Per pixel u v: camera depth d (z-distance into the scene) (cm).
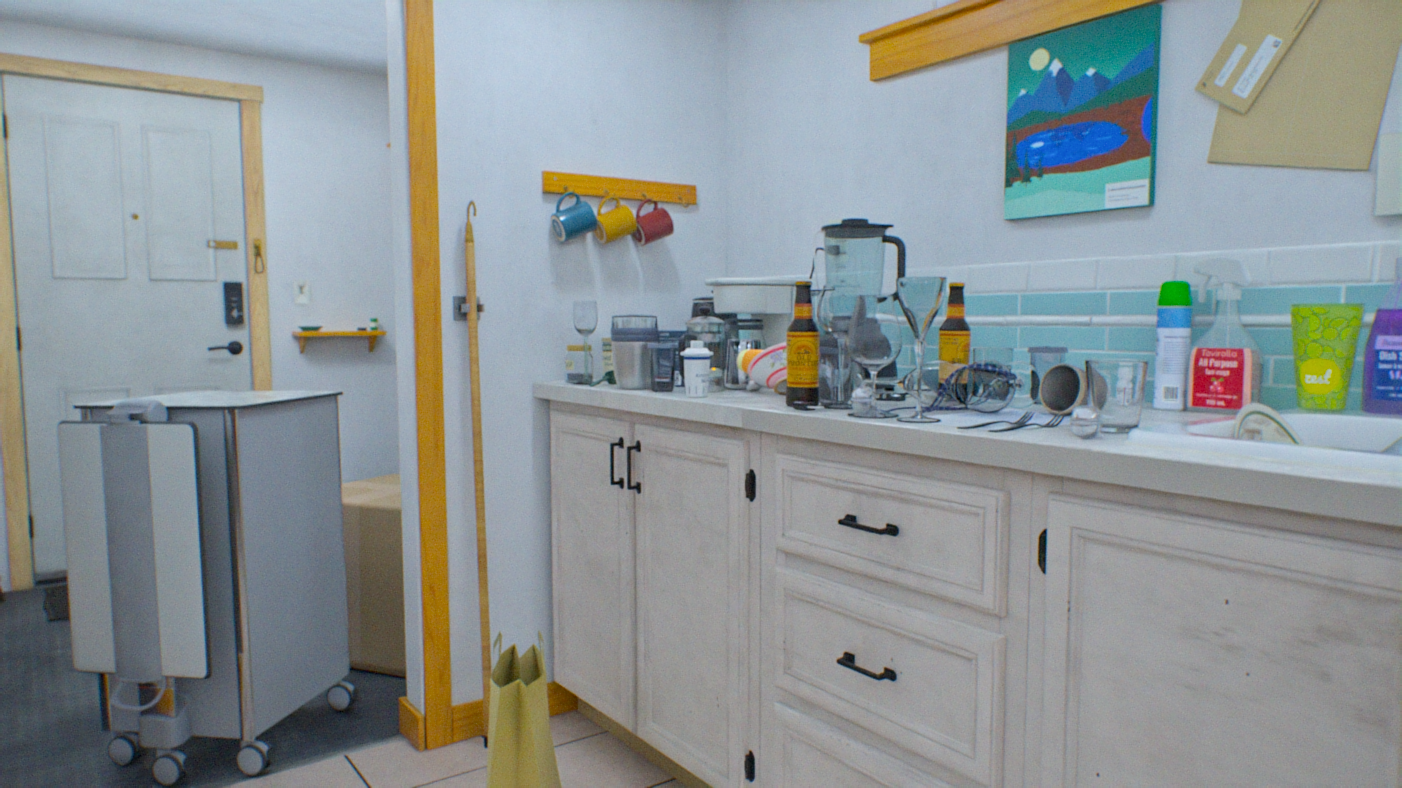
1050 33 190.0
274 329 429.9
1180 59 171.4
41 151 375.9
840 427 155.7
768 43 263.0
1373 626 97.9
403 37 224.3
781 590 174.0
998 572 135.2
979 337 209.3
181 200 404.7
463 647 243.6
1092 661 124.3
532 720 181.7
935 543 144.8
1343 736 100.8
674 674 206.4
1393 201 145.0
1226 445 112.3
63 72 376.5
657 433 205.3
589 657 237.9
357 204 447.1
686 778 219.8
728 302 232.1
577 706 262.7
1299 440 139.0
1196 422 131.5
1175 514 114.0
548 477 254.3
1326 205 153.7
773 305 233.6
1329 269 152.8
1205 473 107.9
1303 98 155.1
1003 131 202.6
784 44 257.6
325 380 444.3
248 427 221.6
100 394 393.1
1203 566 111.8
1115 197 180.6
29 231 375.5
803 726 171.0
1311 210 155.5
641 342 217.5
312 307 438.7
